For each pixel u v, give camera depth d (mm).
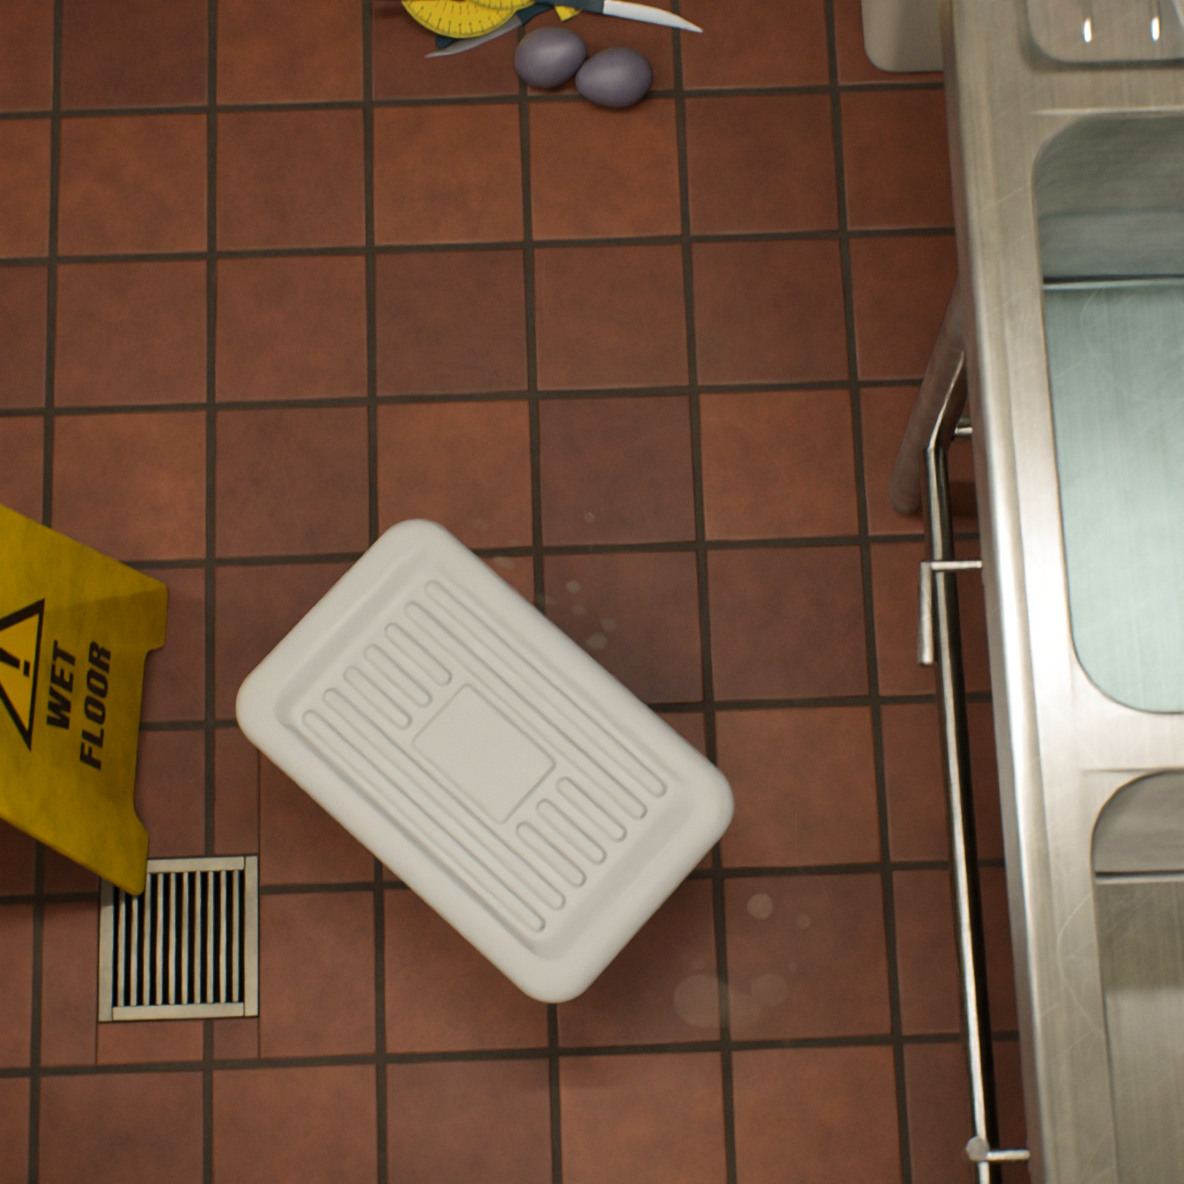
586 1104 2431
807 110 2707
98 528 2582
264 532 2581
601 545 2580
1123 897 1881
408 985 2461
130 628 2473
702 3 2740
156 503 2589
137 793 2510
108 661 2426
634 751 2291
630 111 2706
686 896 2484
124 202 2677
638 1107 2430
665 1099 2432
